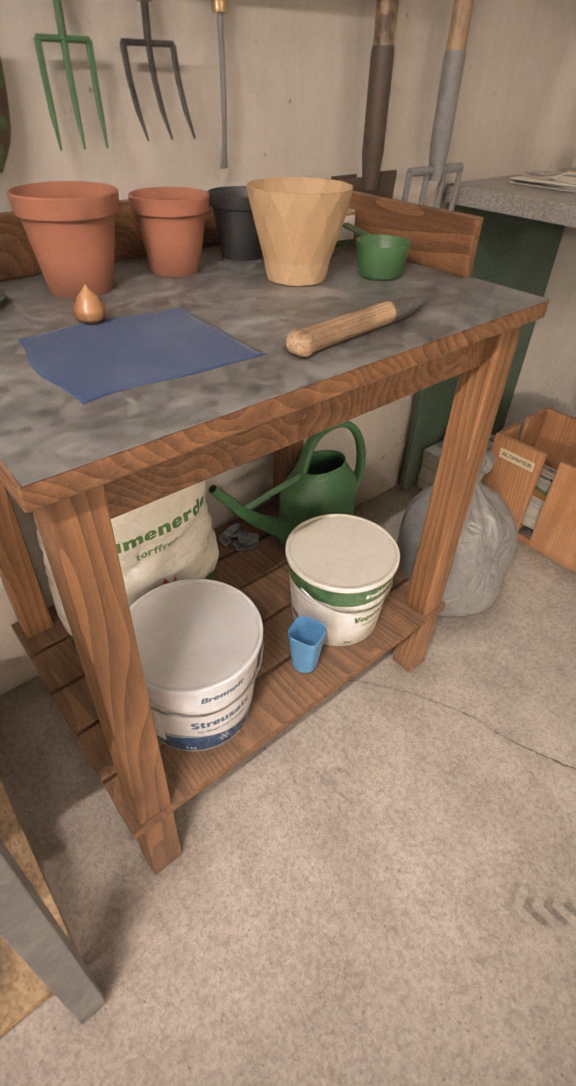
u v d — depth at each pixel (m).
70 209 0.695
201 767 0.942
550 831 1.066
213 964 0.897
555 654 1.392
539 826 1.072
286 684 1.073
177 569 1.039
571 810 1.097
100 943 0.915
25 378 0.579
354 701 1.276
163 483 0.577
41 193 0.777
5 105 0.723
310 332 0.625
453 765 1.163
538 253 1.719
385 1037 0.833
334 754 1.176
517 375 2.038
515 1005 0.865
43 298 0.777
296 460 1.415
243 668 0.858
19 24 0.724
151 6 0.805
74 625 0.604
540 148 1.534
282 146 1.043
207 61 0.889
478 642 1.417
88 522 0.516
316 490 1.276
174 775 0.931
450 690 1.305
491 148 1.409
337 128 1.099
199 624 0.926
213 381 0.583
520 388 2.068
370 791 1.118
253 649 0.889
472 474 1.005
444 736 1.214
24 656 1.258
